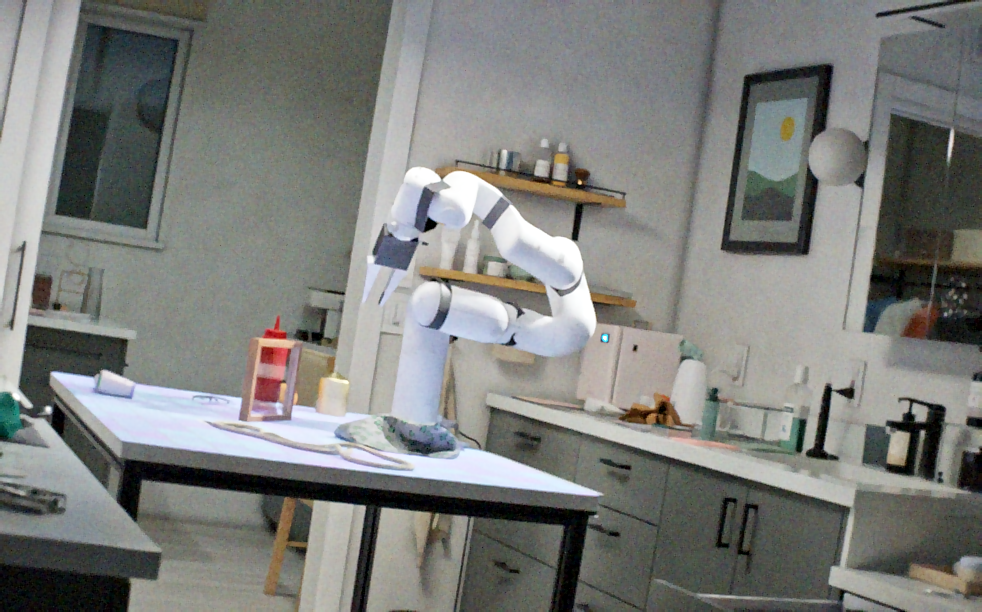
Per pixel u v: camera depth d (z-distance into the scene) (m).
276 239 6.978
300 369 5.486
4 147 3.882
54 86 3.977
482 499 2.531
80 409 2.806
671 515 3.433
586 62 4.515
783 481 3.018
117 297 6.713
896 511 2.856
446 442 2.881
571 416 3.924
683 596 2.552
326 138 7.046
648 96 4.597
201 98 6.818
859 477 3.472
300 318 7.036
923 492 2.932
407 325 3.205
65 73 3.986
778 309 4.152
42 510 1.517
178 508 6.854
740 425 4.217
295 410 3.432
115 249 6.701
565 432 3.986
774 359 4.133
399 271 3.251
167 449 2.339
